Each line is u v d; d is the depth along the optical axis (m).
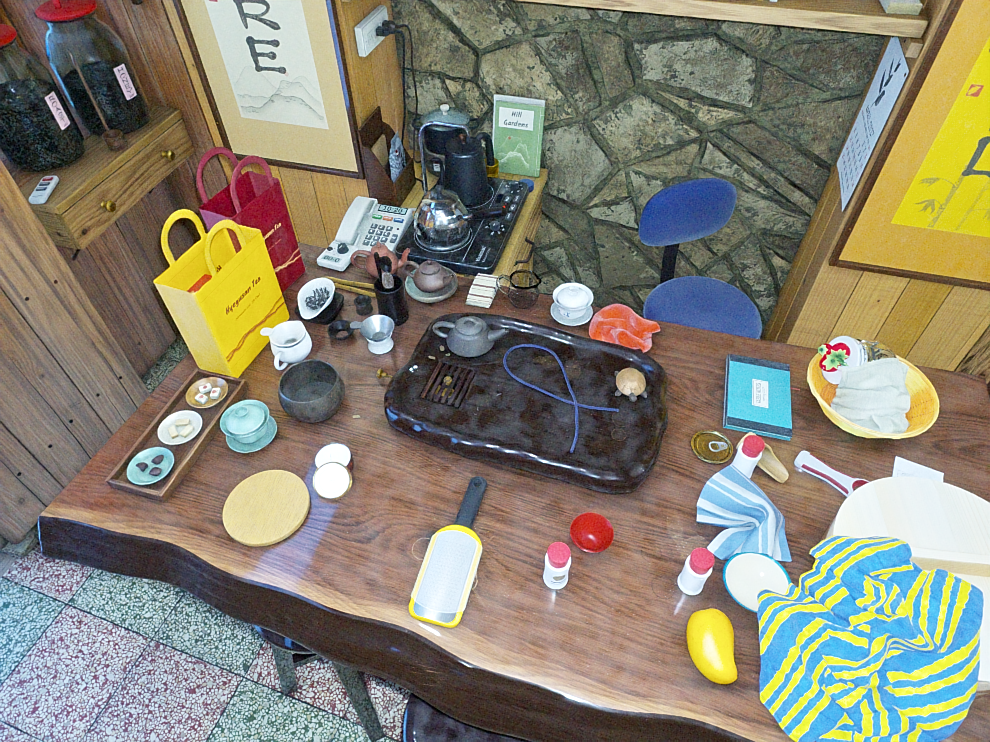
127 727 1.651
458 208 1.669
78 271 2.075
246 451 1.276
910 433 1.227
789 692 0.954
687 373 1.425
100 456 1.290
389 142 1.928
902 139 1.444
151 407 1.373
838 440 1.302
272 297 1.468
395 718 1.660
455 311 1.564
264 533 1.159
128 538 1.175
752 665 1.016
